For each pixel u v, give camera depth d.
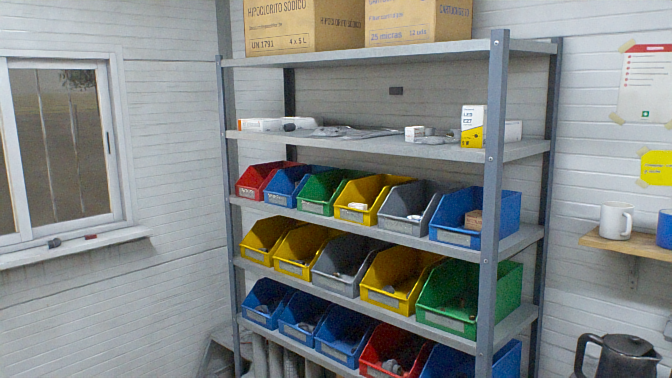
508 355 1.669
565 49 1.530
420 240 1.524
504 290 1.596
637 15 1.389
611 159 1.492
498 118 1.288
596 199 1.539
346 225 1.725
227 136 2.116
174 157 2.541
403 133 1.861
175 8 2.442
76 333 2.300
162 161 2.497
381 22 1.631
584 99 1.516
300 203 1.898
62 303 2.239
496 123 1.294
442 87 1.837
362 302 1.763
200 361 2.820
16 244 2.065
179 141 2.550
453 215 1.614
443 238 1.488
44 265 2.164
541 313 1.702
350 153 2.196
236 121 2.721
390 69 1.980
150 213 2.486
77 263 2.263
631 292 1.515
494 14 1.662
